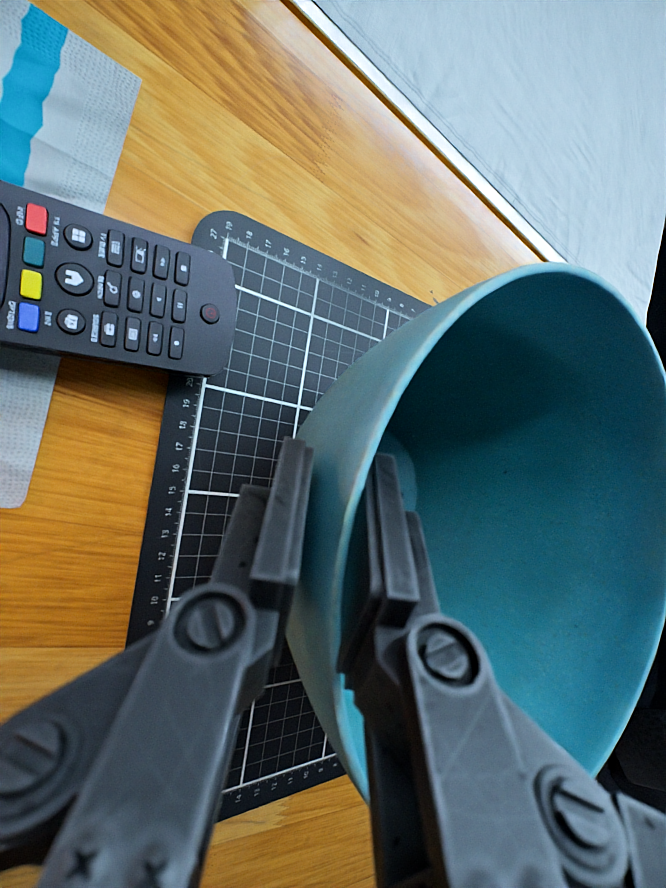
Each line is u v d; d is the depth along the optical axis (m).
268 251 0.191
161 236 0.147
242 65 0.183
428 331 0.088
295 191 0.200
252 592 0.058
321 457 0.095
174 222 0.170
